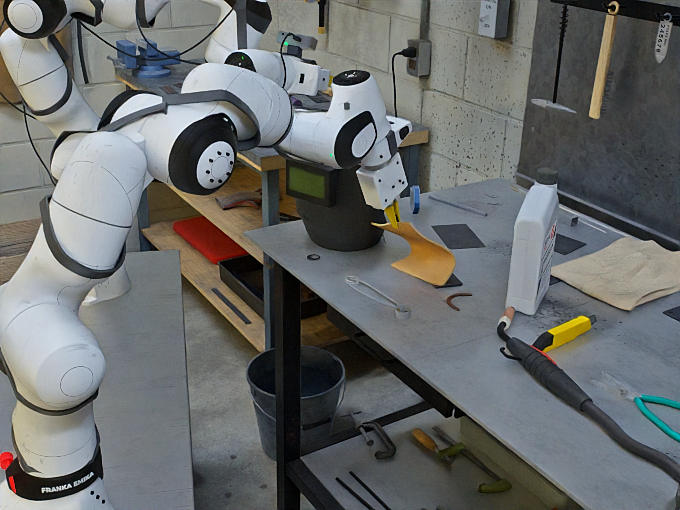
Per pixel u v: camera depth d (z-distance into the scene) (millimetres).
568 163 2239
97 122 1893
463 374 1457
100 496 1273
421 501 2095
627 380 1451
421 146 2812
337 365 2597
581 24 2106
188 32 3603
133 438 1510
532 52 2268
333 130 1461
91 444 1230
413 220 2080
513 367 1481
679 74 1898
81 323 1136
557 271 1791
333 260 1861
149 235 3636
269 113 1262
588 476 1221
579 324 1564
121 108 1189
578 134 2188
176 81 3233
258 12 1704
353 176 1791
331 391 2446
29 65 1756
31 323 1110
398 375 1707
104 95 3511
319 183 1780
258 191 3127
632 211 2090
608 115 2092
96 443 1256
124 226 1131
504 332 1542
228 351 3134
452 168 2689
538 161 2333
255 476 2503
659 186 2006
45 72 1770
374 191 1638
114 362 1735
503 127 2447
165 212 3861
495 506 2085
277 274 2012
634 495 1187
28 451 1187
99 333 1838
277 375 2139
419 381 1644
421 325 1608
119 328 1860
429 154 2778
